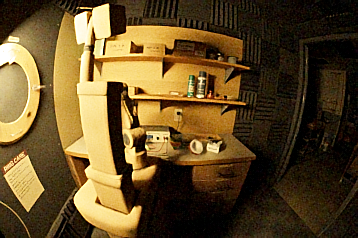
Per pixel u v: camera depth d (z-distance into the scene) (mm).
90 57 320
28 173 254
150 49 812
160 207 572
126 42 750
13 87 180
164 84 1070
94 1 614
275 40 1073
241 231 882
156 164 597
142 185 437
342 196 754
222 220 1046
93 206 285
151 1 831
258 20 986
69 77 652
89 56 316
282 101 1278
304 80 1151
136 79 1020
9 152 150
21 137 248
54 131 531
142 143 537
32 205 199
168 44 982
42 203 283
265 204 1194
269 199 1264
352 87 2500
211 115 1209
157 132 944
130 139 473
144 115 1112
